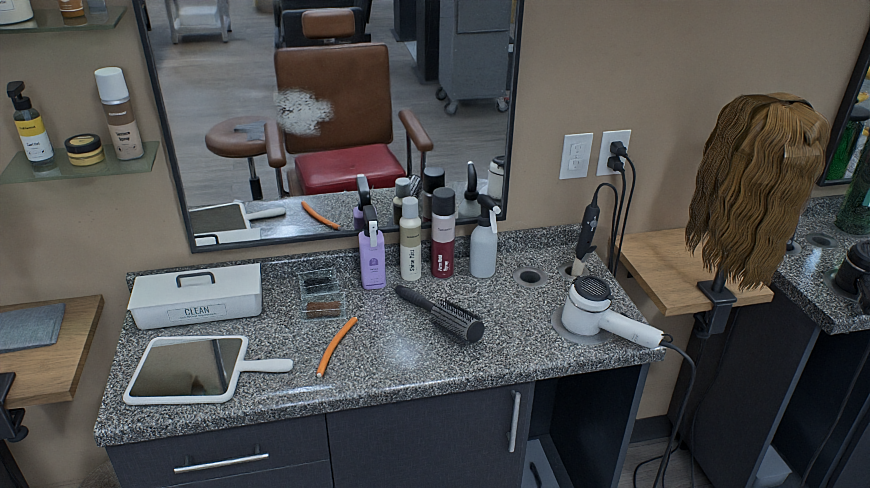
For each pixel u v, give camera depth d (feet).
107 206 4.447
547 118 4.794
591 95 4.768
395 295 4.821
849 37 4.964
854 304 4.785
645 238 5.504
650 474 6.831
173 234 4.666
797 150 3.851
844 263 4.879
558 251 5.327
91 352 5.069
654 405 6.958
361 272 4.844
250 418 3.912
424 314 4.641
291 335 4.442
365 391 4.020
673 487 6.701
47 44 3.824
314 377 4.114
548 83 4.642
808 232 5.609
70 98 4.015
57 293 4.727
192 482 4.205
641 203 5.417
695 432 6.554
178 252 4.754
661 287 4.934
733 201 4.185
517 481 4.947
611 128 4.958
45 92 3.966
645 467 6.903
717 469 6.244
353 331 4.482
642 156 5.160
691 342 6.447
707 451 6.379
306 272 4.999
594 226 4.764
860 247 4.829
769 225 4.097
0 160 4.129
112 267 4.707
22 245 4.470
